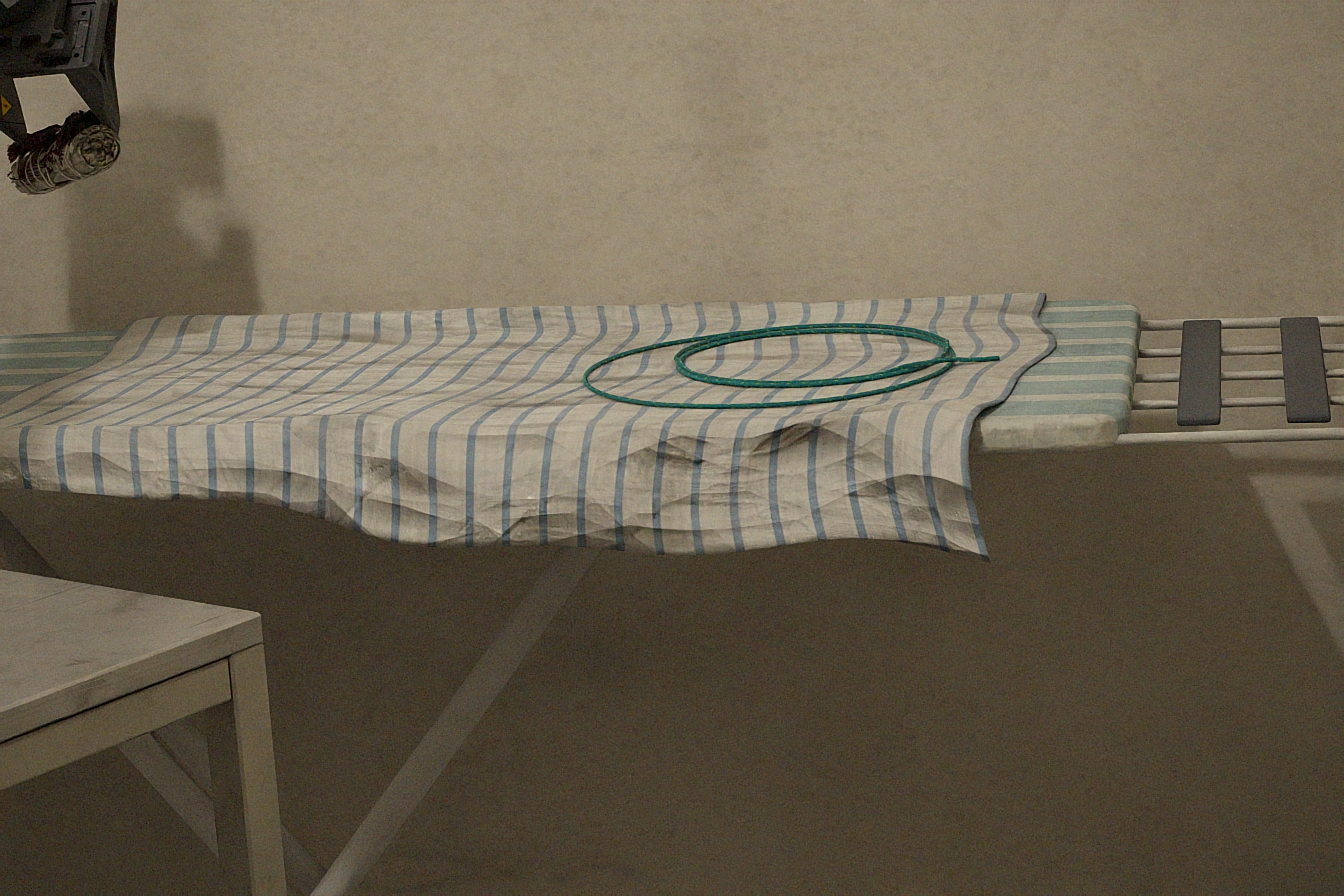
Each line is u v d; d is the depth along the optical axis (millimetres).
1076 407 1867
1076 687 2298
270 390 2041
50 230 2336
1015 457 2266
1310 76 2175
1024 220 2226
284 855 2184
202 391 2051
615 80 2247
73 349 2210
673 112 2246
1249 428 2236
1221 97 2187
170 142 2307
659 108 2247
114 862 2445
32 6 2054
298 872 2185
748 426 1867
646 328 2154
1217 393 1919
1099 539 2271
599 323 2176
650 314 2186
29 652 1622
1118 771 2308
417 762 2061
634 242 2272
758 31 2224
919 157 2227
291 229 2308
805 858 2359
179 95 2297
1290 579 2256
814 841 2355
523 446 1882
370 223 2298
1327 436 1835
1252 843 2305
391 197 2291
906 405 1863
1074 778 2314
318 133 2288
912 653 2311
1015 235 2230
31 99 2315
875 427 1856
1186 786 2303
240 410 1991
